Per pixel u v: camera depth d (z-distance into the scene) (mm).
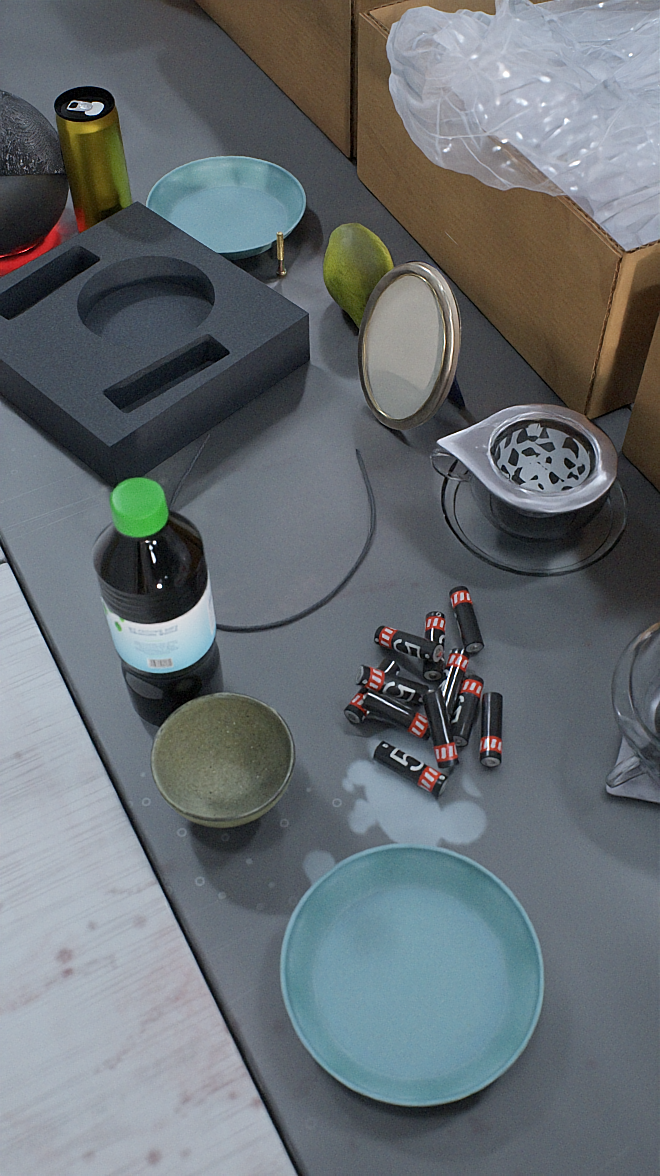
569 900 700
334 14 1057
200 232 1078
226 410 935
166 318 980
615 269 814
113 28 1307
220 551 860
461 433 843
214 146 1168
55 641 814
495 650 807
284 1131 625
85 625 822
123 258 983
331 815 734
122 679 795
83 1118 629
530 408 858
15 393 933
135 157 1158
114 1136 623
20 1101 634
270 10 1171
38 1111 631
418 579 844
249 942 686
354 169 1143
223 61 1263
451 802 739
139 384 912
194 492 895
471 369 974
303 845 722
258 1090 662
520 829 728
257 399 954
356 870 694
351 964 673
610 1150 618
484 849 720
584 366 898
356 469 908
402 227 1088
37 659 805
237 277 968
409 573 847
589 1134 623
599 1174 611
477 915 689
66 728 772
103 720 776
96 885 707
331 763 756
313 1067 644
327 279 983
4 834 728
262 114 1202
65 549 862
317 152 1161
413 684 771
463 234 987
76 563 854
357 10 1032
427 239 1050
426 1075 636
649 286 843
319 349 989
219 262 979
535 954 657
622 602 831
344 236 966
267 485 899
